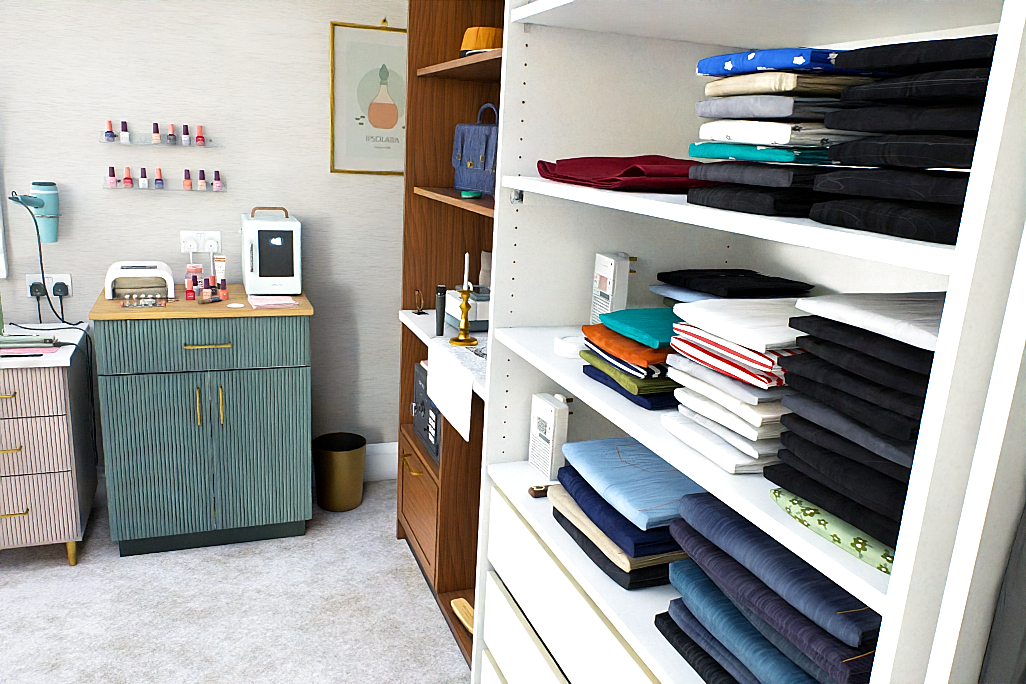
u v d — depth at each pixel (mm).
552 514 1387
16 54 2699
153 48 2836
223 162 3012
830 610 783
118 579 2673
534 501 1433
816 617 791
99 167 2872
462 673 2300
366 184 3220
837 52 767
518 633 1478
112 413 2622
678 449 950
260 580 2715
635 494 1185
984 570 574
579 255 1540
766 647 851
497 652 1595
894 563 635
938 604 642
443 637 2461
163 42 2842
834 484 751
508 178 1418
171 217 2998
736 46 1530
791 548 758
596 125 1483
